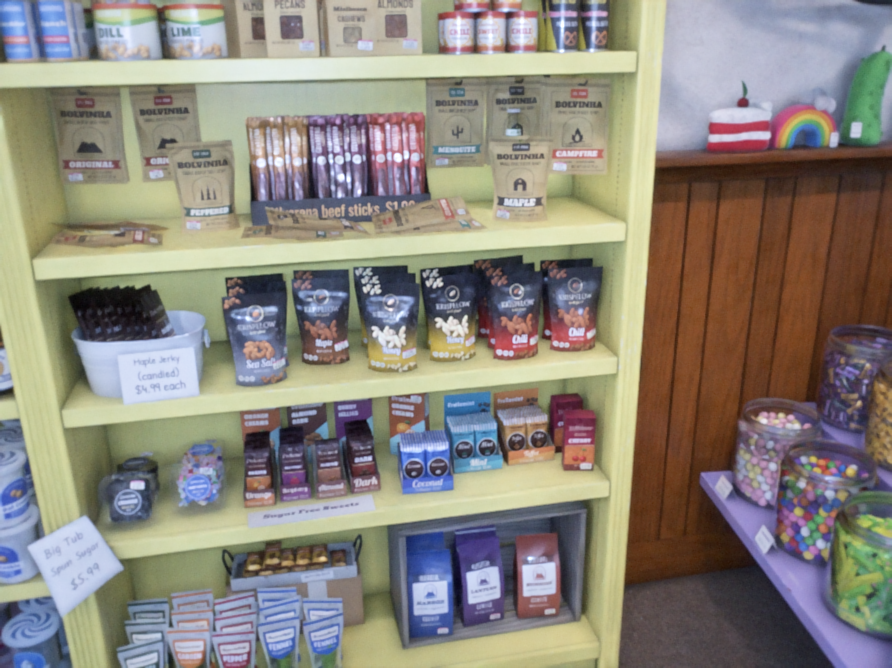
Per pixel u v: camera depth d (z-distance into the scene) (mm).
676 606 2484
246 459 1903
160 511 1900
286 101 1877
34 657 1823
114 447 2068
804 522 1999
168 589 2235
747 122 2064
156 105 1766
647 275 2239
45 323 1608
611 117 1811
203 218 1734
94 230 1676
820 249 2327
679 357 2350
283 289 1809
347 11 1532
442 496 1944
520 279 1847
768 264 2306
